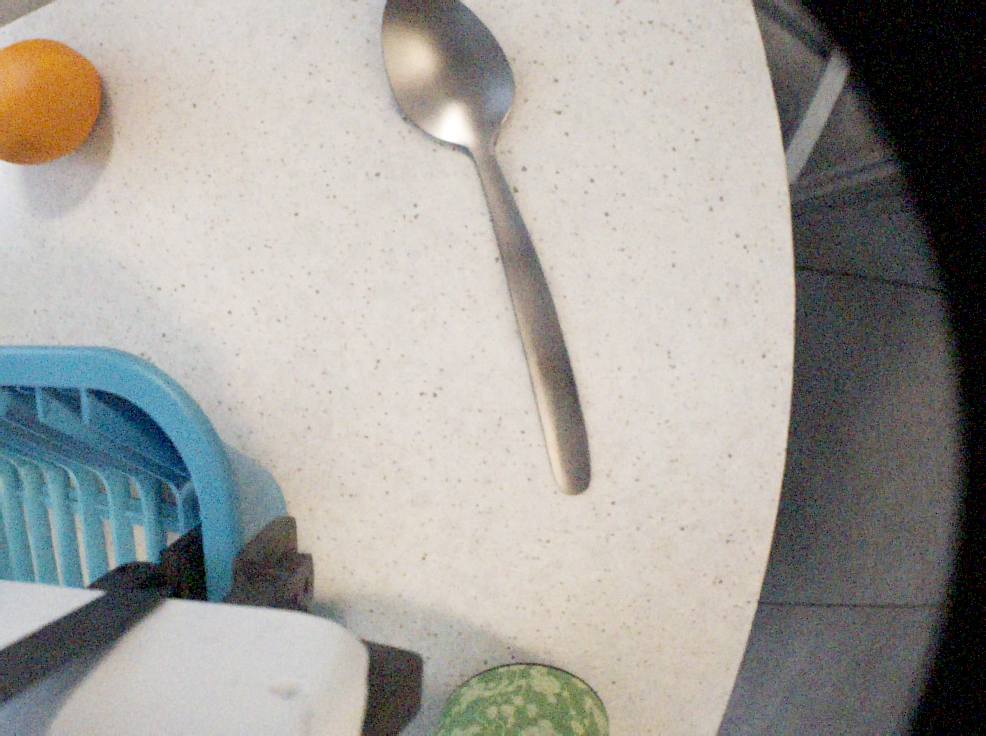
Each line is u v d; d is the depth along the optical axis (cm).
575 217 18.4
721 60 13.9
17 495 33.9
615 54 15.8
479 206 19.9
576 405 20.0
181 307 26.5
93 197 27.0
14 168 28.7
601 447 20.1
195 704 8.8
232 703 8.9
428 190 20.6
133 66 24.3
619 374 19.1
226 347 26.0
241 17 21.5
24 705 8.5
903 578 69.4
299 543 26.8
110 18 24.0
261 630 11.3
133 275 27.1
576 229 18.5
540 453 21.2
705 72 14.4
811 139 55.4
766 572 86.1
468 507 23.0
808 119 54.6
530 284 19.7
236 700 8.9
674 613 19.9
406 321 22.3
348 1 19.5
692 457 18.4
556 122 17.7
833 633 79.6
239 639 10.9
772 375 16.2
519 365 20.8
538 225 19.1
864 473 72.1
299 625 11.6
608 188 17.5
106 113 25.5
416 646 25.5
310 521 26.3
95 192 26.9
